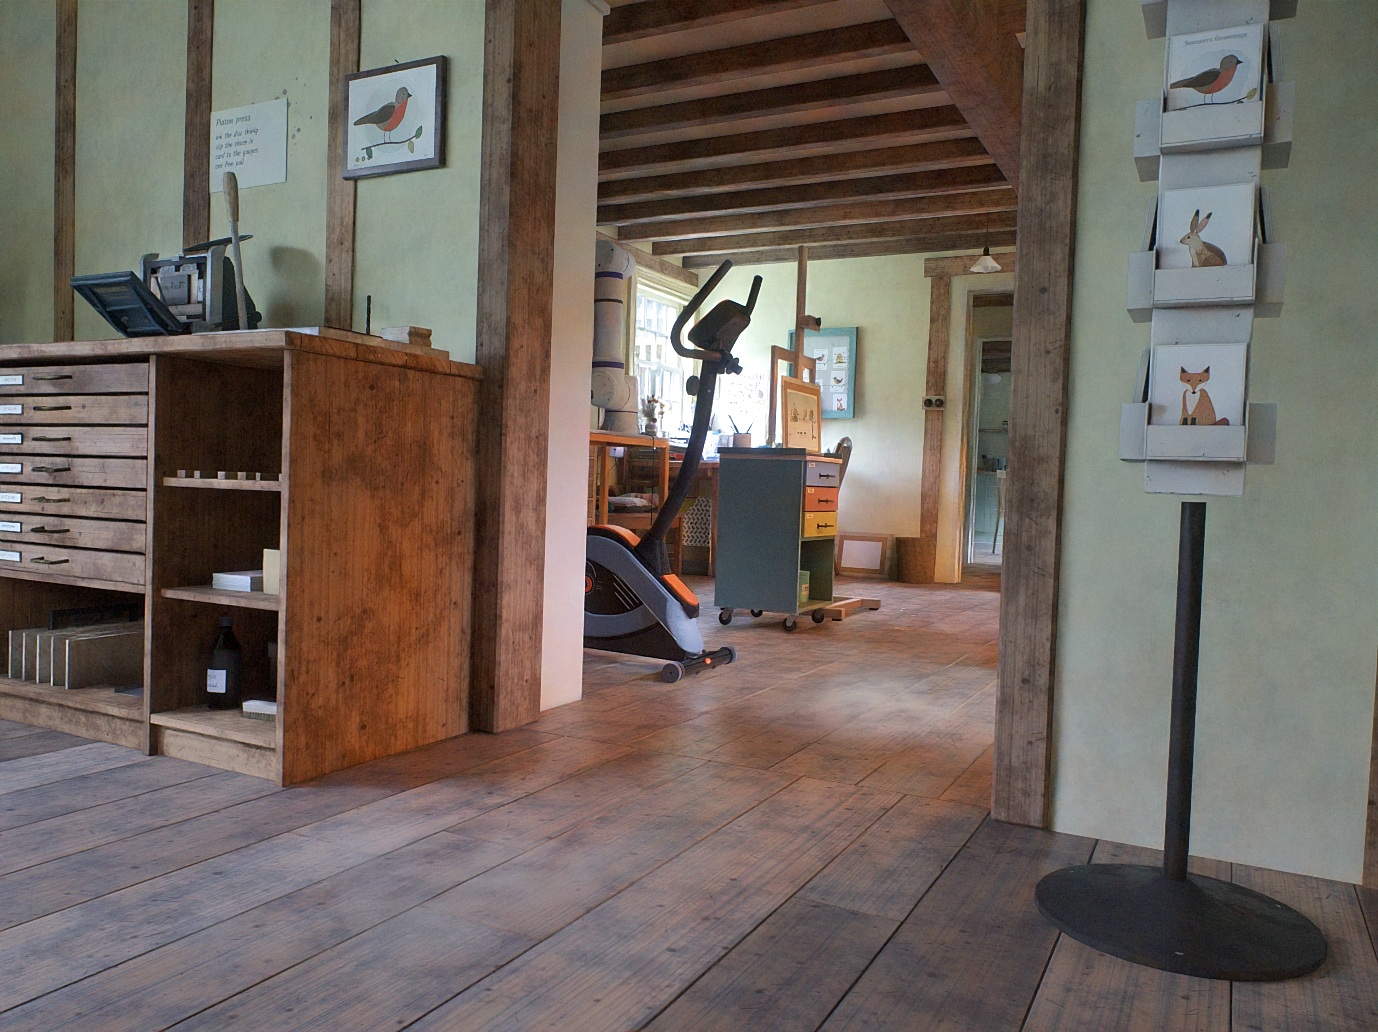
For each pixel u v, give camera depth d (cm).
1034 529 187.2
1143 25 179.2
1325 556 167.9
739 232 656.9
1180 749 147.8
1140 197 179.8
